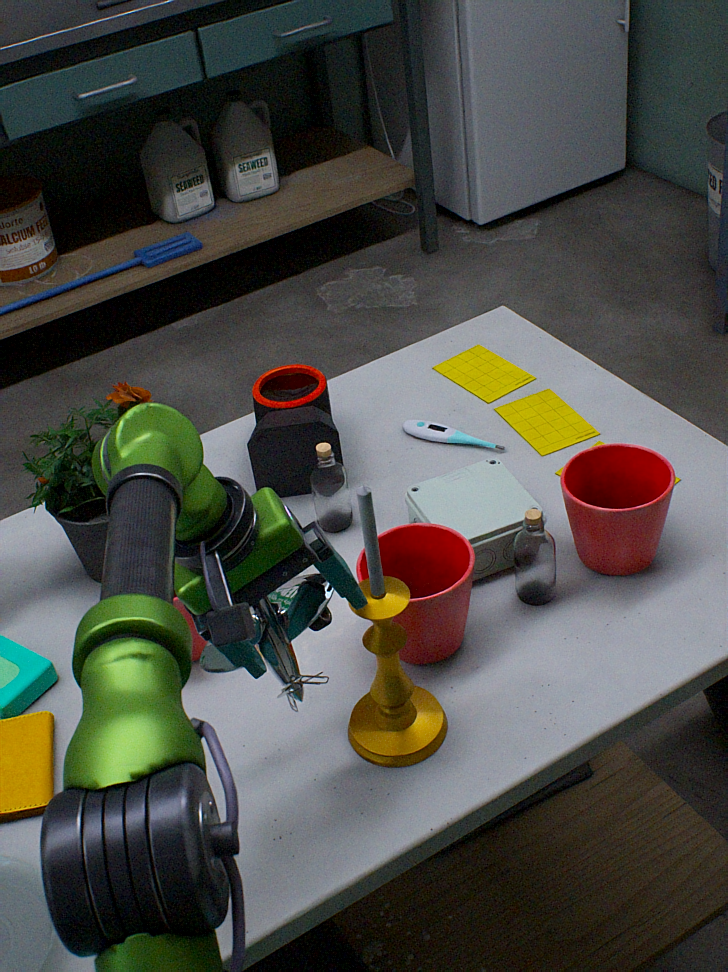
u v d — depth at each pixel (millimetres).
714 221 3170
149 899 523
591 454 1211
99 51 2750
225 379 3110
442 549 1150
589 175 3658
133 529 700
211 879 538
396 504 1327
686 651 1112
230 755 1076
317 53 3642
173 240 3231
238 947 554
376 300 3342
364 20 3052
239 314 3367
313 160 3589
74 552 1325
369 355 3123
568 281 3305
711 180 3118
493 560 1211
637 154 3789
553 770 1040
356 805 1019
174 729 575
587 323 3126
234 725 1103
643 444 1361
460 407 1458
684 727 2072
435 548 1153
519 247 3490
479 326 1599
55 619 1243
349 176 3471
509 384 1482
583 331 3098
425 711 1071
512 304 3243
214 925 540
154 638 619
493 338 1572
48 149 3416
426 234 3481
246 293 3457
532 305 3227
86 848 527
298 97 3747
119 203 3503
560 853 1606
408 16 3112
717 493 1281
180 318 3386
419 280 3403
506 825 1650
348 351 3150
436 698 1102
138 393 1201
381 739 1052
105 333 3368
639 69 3629
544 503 1300
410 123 3310
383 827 998
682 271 3279
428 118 3293
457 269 3429
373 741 1053
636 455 1207
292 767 1058
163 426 794
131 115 3495
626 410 1416
